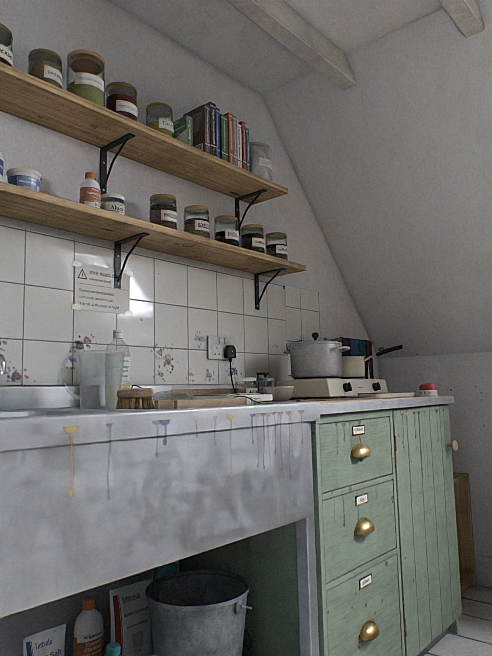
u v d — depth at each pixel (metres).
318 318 2.584
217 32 1.998
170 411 1.043
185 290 1.947
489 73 1.942
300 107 2.373
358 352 2.671
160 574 1.574
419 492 1.879
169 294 1.888
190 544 1.055
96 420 0.918
